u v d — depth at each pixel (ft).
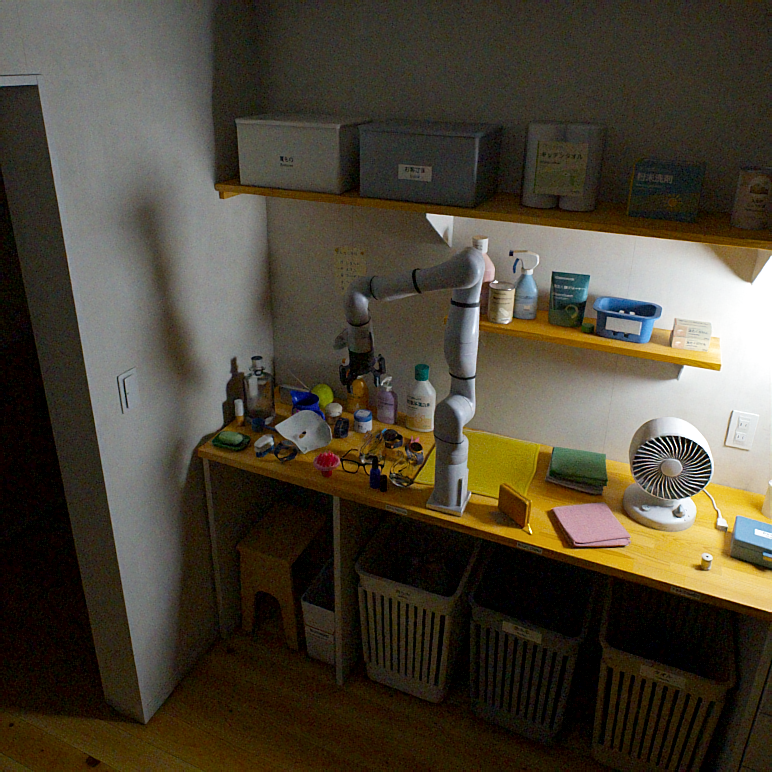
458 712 7.553
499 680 7.121
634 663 6.341
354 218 7.571
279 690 7.786
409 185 6.218
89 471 6.243
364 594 7.450
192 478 7.499
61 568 9.564
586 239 6.611
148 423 6.673
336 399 8.463
